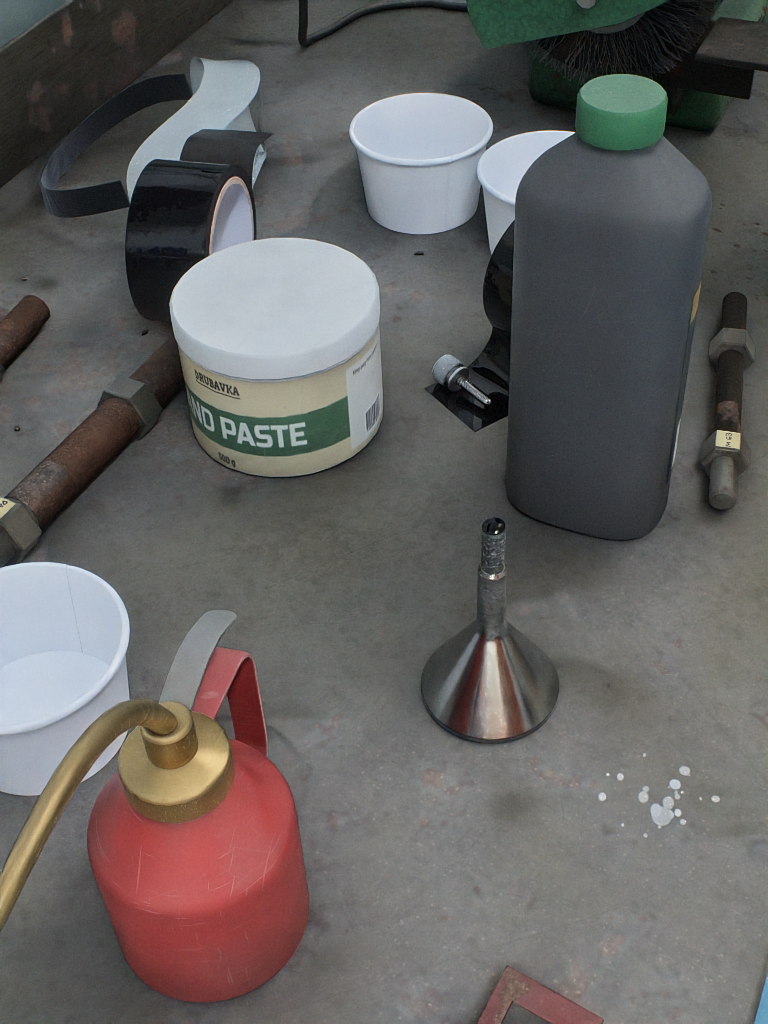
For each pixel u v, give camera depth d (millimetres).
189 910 464
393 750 595
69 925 539
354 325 683
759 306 824
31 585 610
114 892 471
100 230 920
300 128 1013
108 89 1052
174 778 452
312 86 1062
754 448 730
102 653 626
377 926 533
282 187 951
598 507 668
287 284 713
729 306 796
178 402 779
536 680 596
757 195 917
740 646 629
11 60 939
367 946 527
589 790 575
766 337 801
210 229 765
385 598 661
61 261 893
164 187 770
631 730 597
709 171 943
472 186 889
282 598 664
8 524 669
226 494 721
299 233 906
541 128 998
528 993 487
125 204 888
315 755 594
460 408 765
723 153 960
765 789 572
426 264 873
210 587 671
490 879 546
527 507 692
